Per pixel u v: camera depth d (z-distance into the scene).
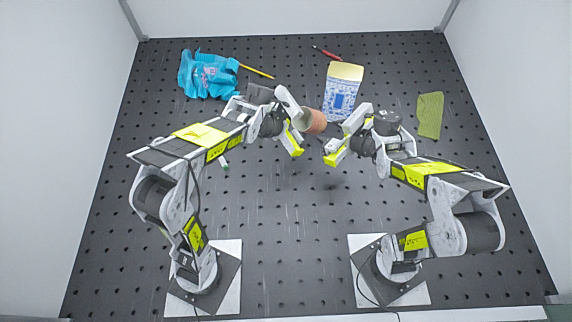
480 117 1.033
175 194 0.428
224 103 1.064
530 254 0.811
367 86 1.103
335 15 1.177
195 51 1.193
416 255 0.655
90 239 0.831
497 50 0.942
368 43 1.214
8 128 0.623
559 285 0.760
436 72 1.136
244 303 0.753
